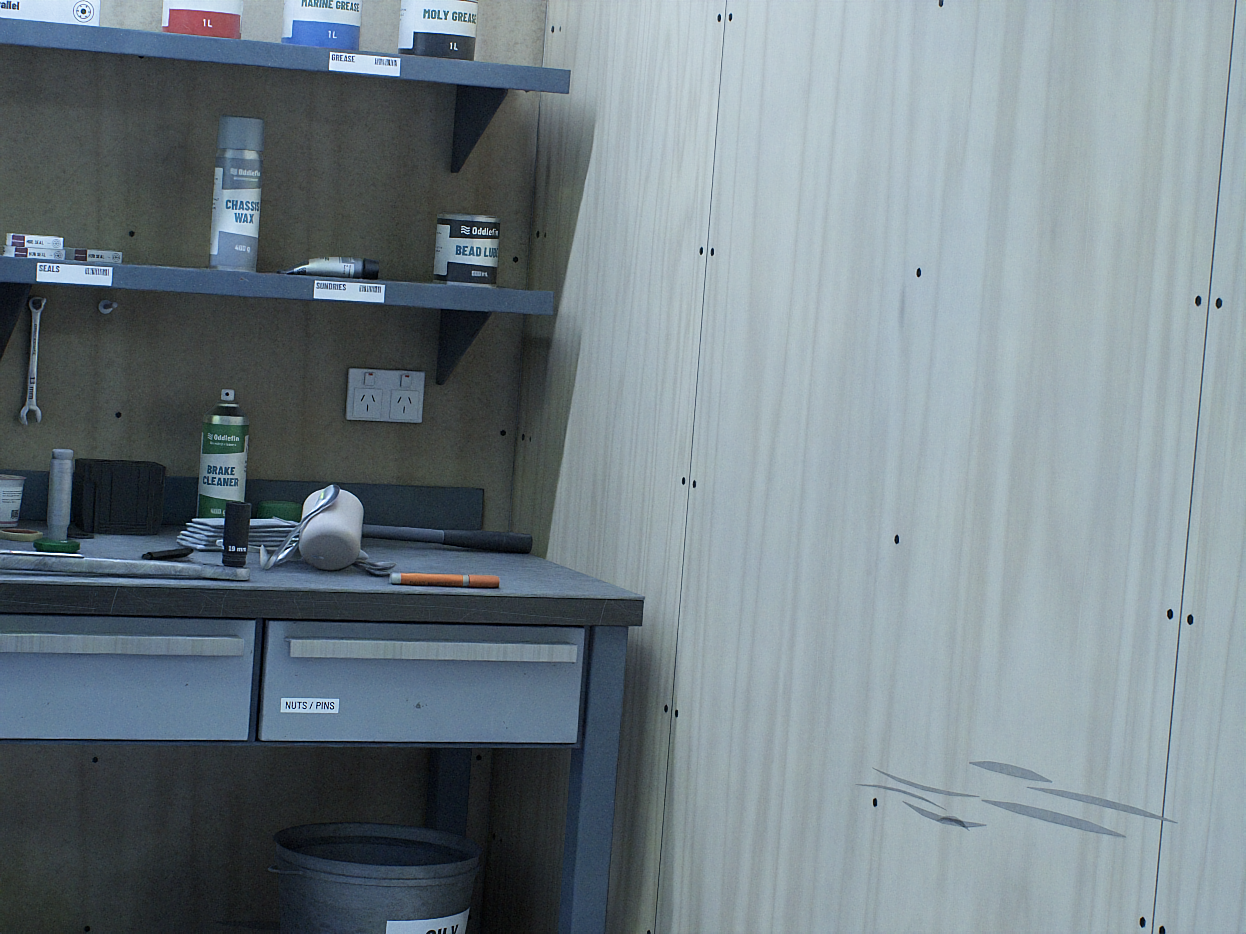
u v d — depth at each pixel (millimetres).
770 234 3950
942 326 3519
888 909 3584
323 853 4472
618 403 4393
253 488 4606
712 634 4066
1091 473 3210
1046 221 3315
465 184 4694
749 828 3939
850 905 3673
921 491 3550
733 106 4070
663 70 4290
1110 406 3181
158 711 3936
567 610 4110
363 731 4037
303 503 4636
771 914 3870
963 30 3501
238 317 4588
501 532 4533
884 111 3672
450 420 4723
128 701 3920
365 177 4637
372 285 4397
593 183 4513
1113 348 3180
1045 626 3284
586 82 4554
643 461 4302
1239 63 2990
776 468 3907
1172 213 3088
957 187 3500
